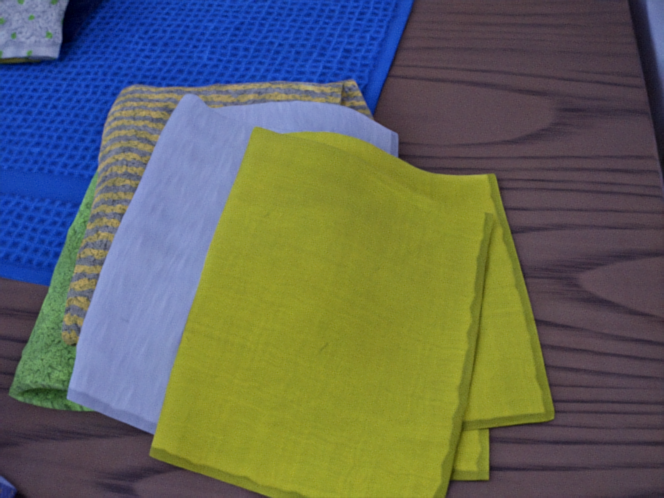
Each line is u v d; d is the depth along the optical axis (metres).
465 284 0.382
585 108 0.463
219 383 0.338
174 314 0.352
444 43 0.515
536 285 0.383
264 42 0.528
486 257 0.394
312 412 0.337
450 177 0.424
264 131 0.396
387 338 0.357
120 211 0.385
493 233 0.404
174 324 0.351
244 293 0.346
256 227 0.361
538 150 0.443
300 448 0.331
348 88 0.468
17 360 0.382
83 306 0.356
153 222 0.370
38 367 0.351
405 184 0.413
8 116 0.505
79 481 0.337
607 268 0.385
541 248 0.397
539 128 0.455
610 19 0.521
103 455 0.344
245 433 0.334
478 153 0.445
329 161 0.389
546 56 0.498
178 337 0.349
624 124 0.451
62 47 0.552
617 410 0.335
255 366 0.340
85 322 0.346
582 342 0.360
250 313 0.344
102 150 0.418
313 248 0.359
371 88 0.486
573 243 0.398
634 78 0.478
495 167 0.437
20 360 0.365
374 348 0.354
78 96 0.510
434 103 0.476
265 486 0.326
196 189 0.389
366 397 0.344
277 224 0.364
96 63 0.533
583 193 0.419
